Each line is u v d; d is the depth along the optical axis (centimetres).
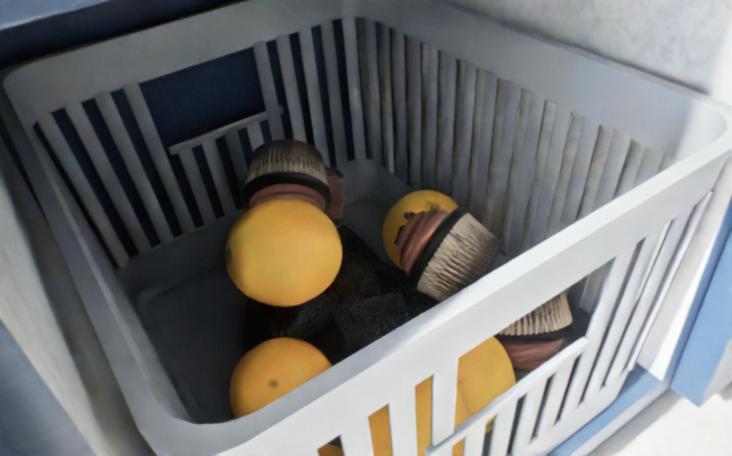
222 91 48.9
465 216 39.0
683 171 23.6
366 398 19.2
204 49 43.0
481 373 33.8
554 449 36.5
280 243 33.2
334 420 18.8
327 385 17.2
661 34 29.5
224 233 51.0
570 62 32.8
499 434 28.7
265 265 33.1
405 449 23.3
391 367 19.0
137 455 24.6
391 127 50.7
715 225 31.5
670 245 28.1
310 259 33.7
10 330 11.7
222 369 42.7
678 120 28.8
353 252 48.8
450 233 37.9
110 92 43.9
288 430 17.5
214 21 42.5
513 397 26.5
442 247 37.7
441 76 45.8
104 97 40.6
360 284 43.9
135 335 27.2
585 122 33.4
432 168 47.8
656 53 30.2
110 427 20.1
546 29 35.4
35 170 27.4
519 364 38.5
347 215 55.2
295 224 33.7
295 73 51.9
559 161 36.2
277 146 42.7
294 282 33.6
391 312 38.9
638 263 27.1
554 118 35.2
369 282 42.5
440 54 44.8
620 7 30.8
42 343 14.8
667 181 23.2
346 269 44.0
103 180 43.1
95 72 39.6
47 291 21.8
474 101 40.8
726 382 40.2
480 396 33.5
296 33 50.1
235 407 34.7
